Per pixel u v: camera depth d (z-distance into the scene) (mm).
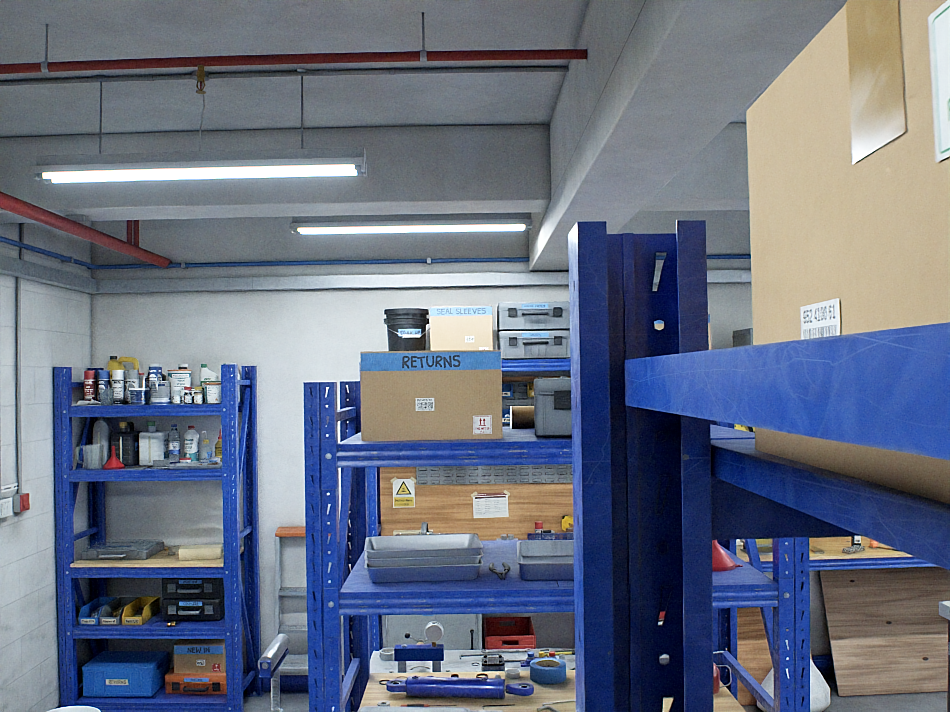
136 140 4004
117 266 5385
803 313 427
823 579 5364
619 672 593
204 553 4981
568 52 2740
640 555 594
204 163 3159
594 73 2615
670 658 593
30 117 3728
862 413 217
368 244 5449
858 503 343
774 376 281
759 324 499
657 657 593
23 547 4524
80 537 5077
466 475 5322
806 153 417
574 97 3097
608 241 599
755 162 499
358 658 2911
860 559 4790
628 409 593
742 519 555
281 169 3201
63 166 3160
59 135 4006
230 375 4899
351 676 2732
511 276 5370
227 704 4853
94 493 5381
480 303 5441
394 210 4191
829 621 5263
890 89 322
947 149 282
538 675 2832
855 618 5268
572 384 589
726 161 4006
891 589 5334
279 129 4007
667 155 2602
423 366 2390
